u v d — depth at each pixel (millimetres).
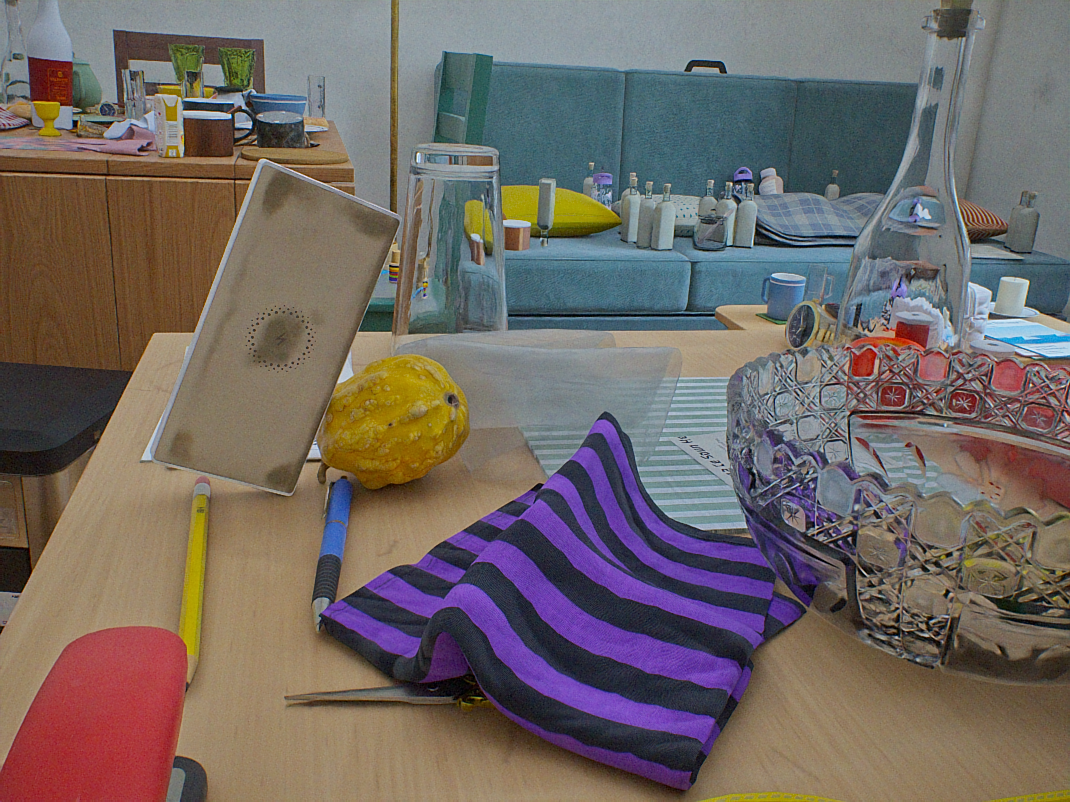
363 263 477
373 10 3364
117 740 233
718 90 3483
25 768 224
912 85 3647
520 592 356
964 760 334
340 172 1756
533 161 3405
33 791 218
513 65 3322
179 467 471
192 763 300
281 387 479
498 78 3311
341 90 3422
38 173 1650
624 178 3494
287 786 304
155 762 231
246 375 471
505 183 3403
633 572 418
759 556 455
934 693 369
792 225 3120
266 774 309
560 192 3073
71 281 1694
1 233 1647
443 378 507
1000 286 2489
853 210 3252
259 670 359
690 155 3520
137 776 225
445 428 493
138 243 1697
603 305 2828
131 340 1745
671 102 3458
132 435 561
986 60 3894
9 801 217
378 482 499
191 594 392
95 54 3231
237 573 423
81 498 483
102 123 2156
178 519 467
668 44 3611
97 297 1710
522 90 3338
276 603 402
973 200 4008
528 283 2758
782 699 360
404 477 497
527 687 331
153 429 572
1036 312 2497
